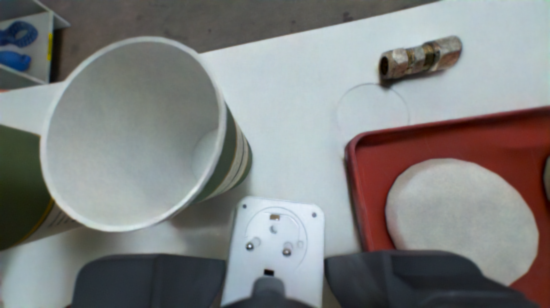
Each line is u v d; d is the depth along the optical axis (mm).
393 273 71
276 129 189
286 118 190
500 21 177
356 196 153
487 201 139
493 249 134
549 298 138
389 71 166
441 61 160
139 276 74
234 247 140
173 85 123
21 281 201
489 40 175
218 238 180
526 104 163
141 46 93
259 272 115
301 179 178
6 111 241
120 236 194
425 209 144
